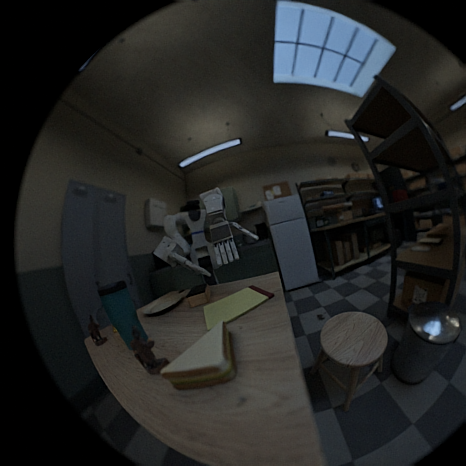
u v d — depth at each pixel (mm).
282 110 1225
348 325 360
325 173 2271
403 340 217
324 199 2096
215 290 466
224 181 2197
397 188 1662
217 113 999
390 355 282
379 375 215
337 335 334
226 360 90
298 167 2244
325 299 1204
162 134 846
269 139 1958
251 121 1373
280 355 118
